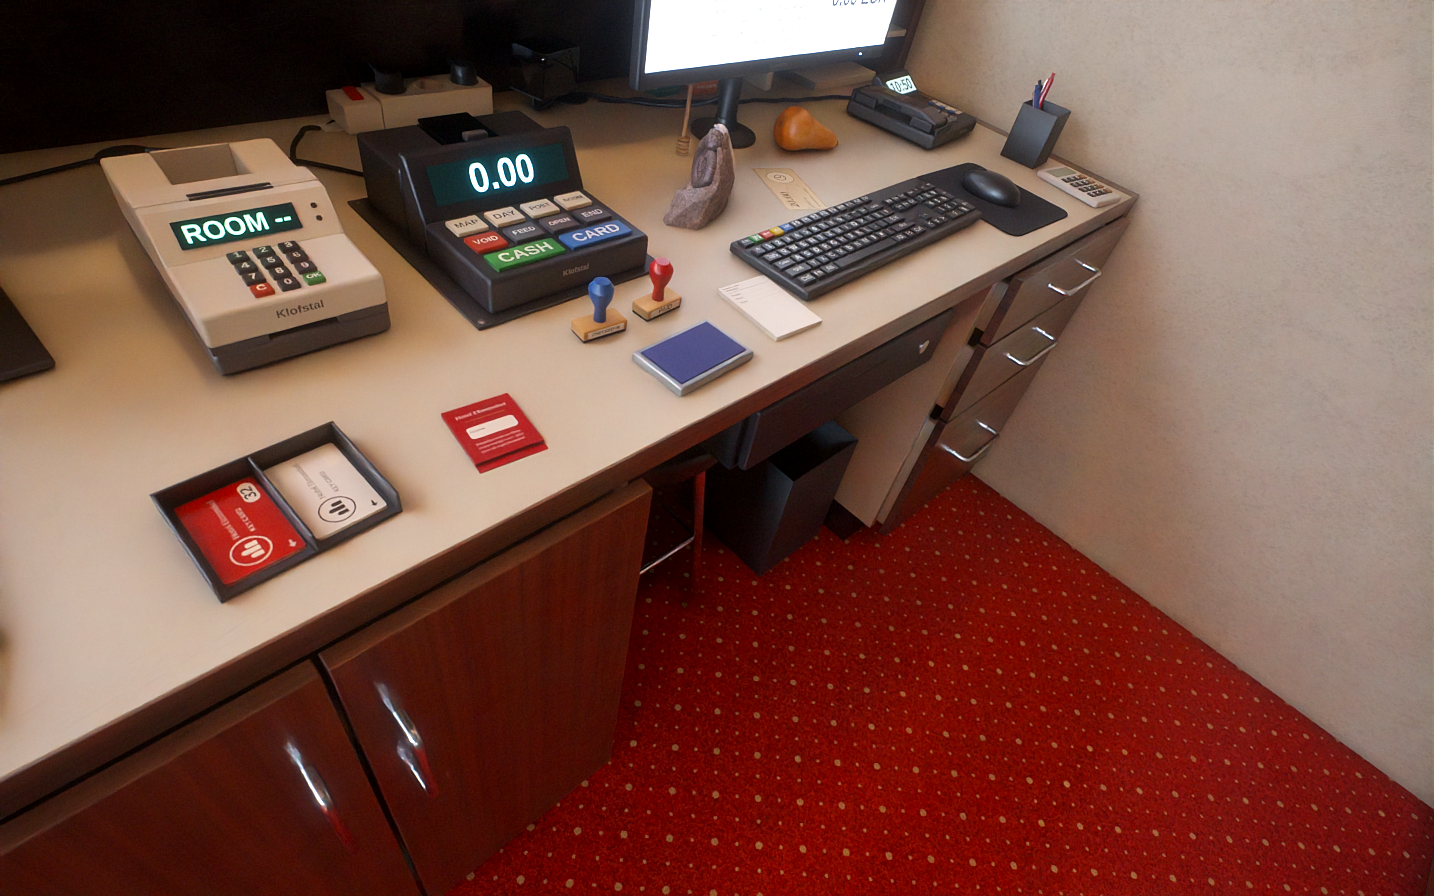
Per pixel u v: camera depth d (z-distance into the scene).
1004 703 1.403
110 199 0.770
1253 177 1.204
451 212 0.777
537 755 0.872
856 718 1.327
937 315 0.983
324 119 0.984
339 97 0.953
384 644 0.518
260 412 0.598
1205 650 1.584
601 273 0.808
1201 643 1.596
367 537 0.532
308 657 0.808
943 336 1.218
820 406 0.878
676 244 0.911
